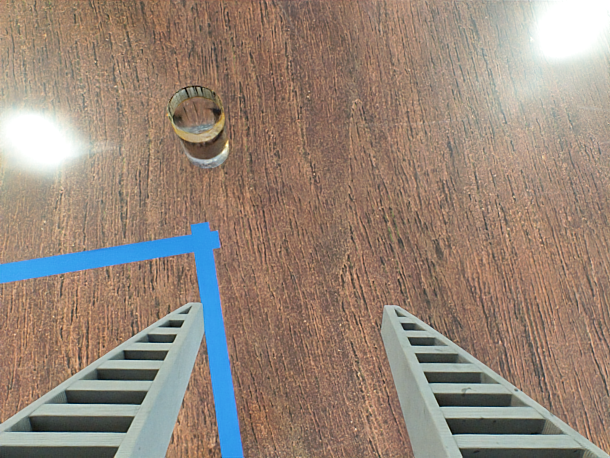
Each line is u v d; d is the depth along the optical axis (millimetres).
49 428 87
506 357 380
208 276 376
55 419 86
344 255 394
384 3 484
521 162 440
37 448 78
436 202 418
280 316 372
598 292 407
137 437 80
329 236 397
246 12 462
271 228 394
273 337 366
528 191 431
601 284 409
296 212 401
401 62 462
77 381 95
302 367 362
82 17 441
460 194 423
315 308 377
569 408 373
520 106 460
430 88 456
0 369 339
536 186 434
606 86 479
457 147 438
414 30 477
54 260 368
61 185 387
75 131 404
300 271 385
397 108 445
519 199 428
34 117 404
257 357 360
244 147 416
